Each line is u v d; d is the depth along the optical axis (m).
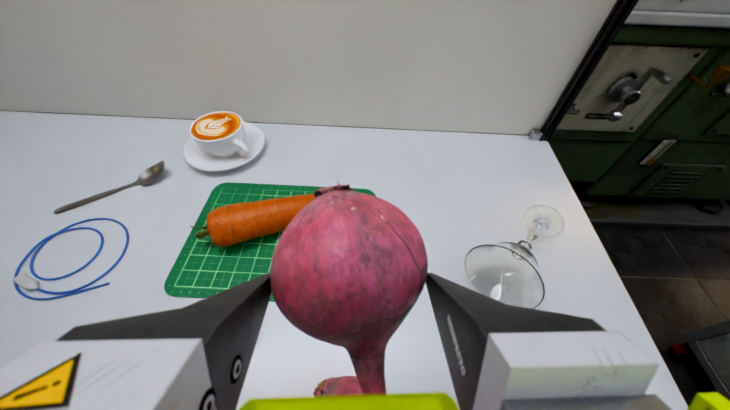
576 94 0.541
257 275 0.415
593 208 1.495
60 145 0.578
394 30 0.484
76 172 0.533
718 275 1.281
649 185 1.319
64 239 0.445
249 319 0.102
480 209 0.506
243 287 0.110
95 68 0.557
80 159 0.555
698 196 1.389
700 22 0.764
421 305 0.397
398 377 0.343
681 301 1.201
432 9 0.458
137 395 0.055
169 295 0.396
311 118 0.629
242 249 0.440
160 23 0.489
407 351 0.360
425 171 0.561
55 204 0.486
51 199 0.493
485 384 0.077
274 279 0.113
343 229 0.106
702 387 1.008
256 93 0.586
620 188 1.356
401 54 0.514
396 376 0.343
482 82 0.550
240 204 0.424
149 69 0.554
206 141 0.504
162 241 0.448
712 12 0.749
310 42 0.504
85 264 0.417
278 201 0.435
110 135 0.601
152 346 0.067
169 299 0.392
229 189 0.515
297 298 0.105
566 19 0.461
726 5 0.736
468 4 0.450
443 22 0.472
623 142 1.148
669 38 0.823
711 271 1.292
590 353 0.070
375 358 0.122
